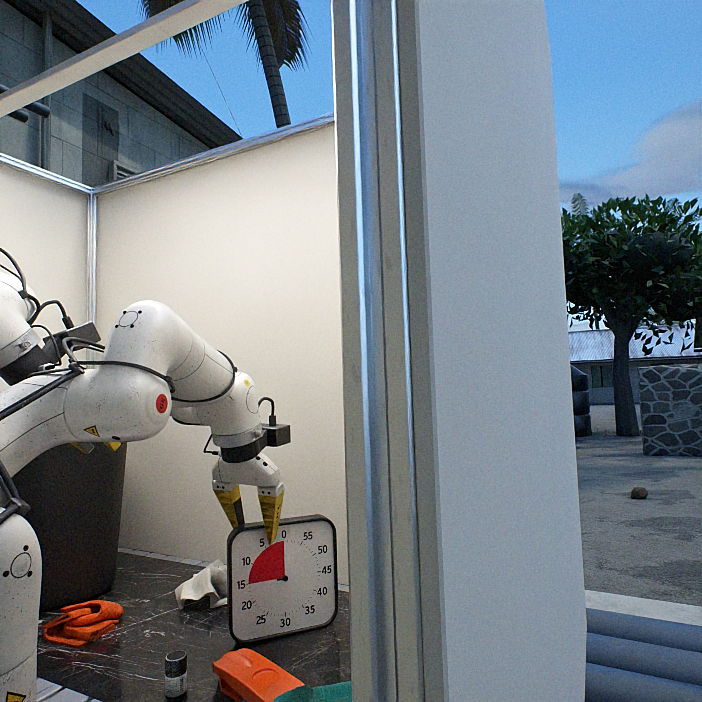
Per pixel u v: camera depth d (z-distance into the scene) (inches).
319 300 42.37
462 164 6.45
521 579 8.80
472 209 6.86
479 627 5.77
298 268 43.51
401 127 5.05
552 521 14.82
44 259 51.11
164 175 51.44
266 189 45.53
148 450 50.62
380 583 5.05
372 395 5.17
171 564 45.88
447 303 5.34
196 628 33.27
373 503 5.03
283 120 303.73
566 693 15.60
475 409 6.27
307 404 42.39
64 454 37.05
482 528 6.22
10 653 13.33
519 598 8.48
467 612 5.32
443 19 5.97
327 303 42.00
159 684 26.99
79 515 37.65
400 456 4.84
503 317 8.75
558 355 22.28
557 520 16.46
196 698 25.65
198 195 49.30
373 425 5.14
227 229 47.38
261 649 30.31
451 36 6.32
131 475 51.55
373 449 5.11
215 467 31.27
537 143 18.52
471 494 5.80
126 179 53.21
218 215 47.98
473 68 7.57
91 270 55.02
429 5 5.41
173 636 32.27
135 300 52.61
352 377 5.12
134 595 39.06
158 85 117.86
